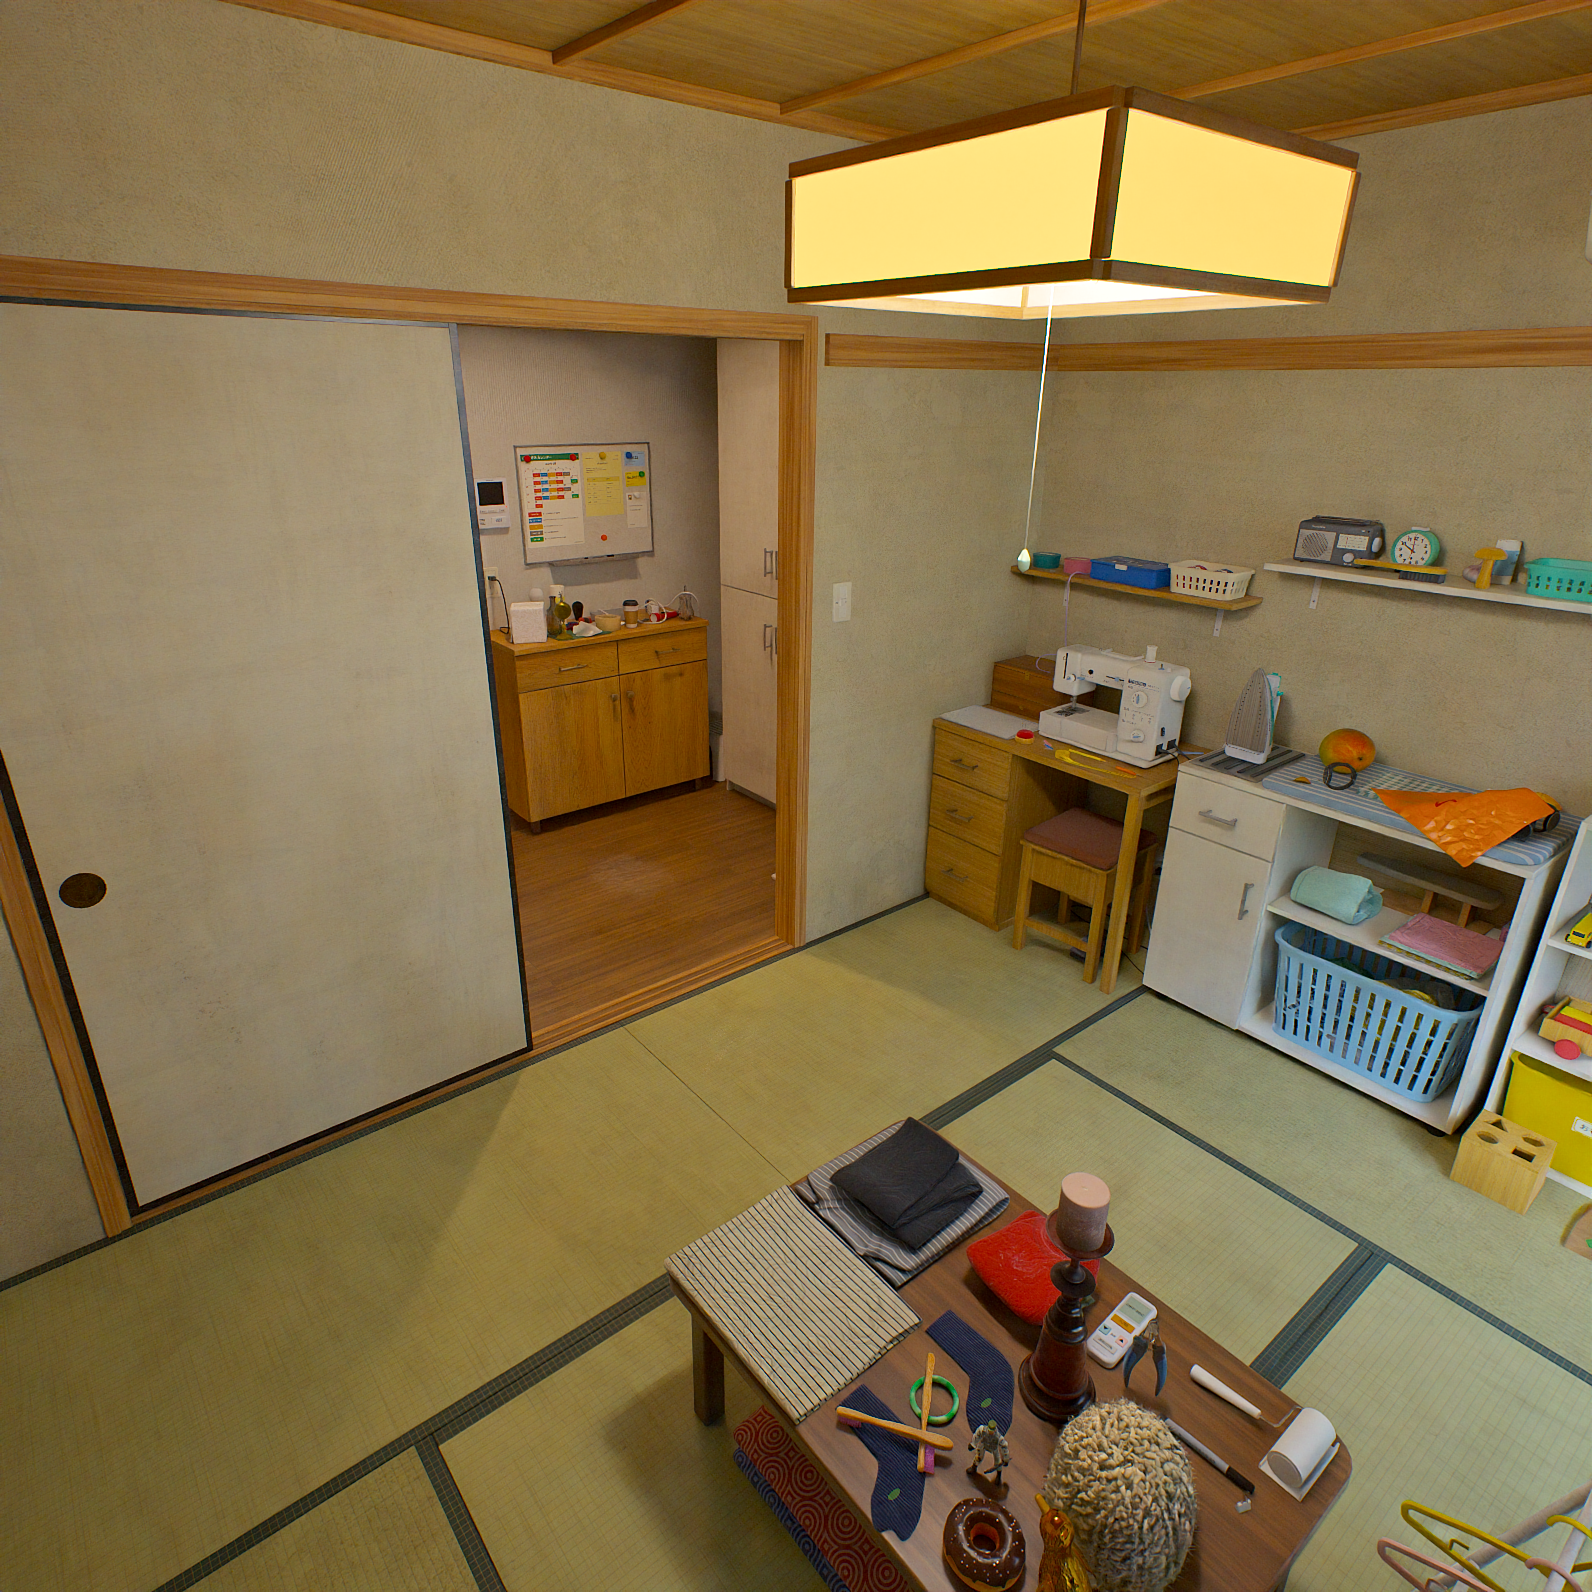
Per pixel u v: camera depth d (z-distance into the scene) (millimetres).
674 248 2345
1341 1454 1442
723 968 3226
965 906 3511
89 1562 1622
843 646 3074
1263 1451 1443
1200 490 3018
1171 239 1045
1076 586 3431
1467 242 2391
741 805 4474
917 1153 1882
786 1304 1639
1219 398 2913
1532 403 2363
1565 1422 1869
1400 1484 1756
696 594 4708
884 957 3302
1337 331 2640
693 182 2327
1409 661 2684
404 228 1983
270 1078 2361
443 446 2174
